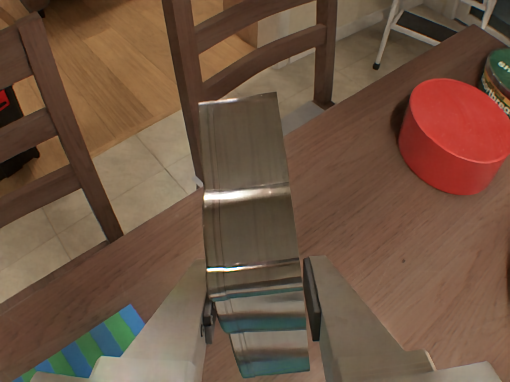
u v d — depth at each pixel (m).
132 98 1.792
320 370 0.426
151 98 1.791
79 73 1.911
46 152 1.606
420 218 0.544
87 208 1.448
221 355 0.437
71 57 1.995
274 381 0.419
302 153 0.609
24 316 0.451
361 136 0.632
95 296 0.473
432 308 0.467
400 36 2.135
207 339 0.117
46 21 2.243
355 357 0.090
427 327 0.452
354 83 1.868
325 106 1.102
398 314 0.464
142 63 1.944
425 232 0.531
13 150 0.587
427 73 0.736
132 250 0.512
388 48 2.056
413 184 0.579
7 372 0.405
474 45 0.812
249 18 0.787
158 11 2.244
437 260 0.506
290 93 1.814
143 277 0.491
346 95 1.816
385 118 0.657
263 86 1.840
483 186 0.560
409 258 0.508
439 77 0.731
